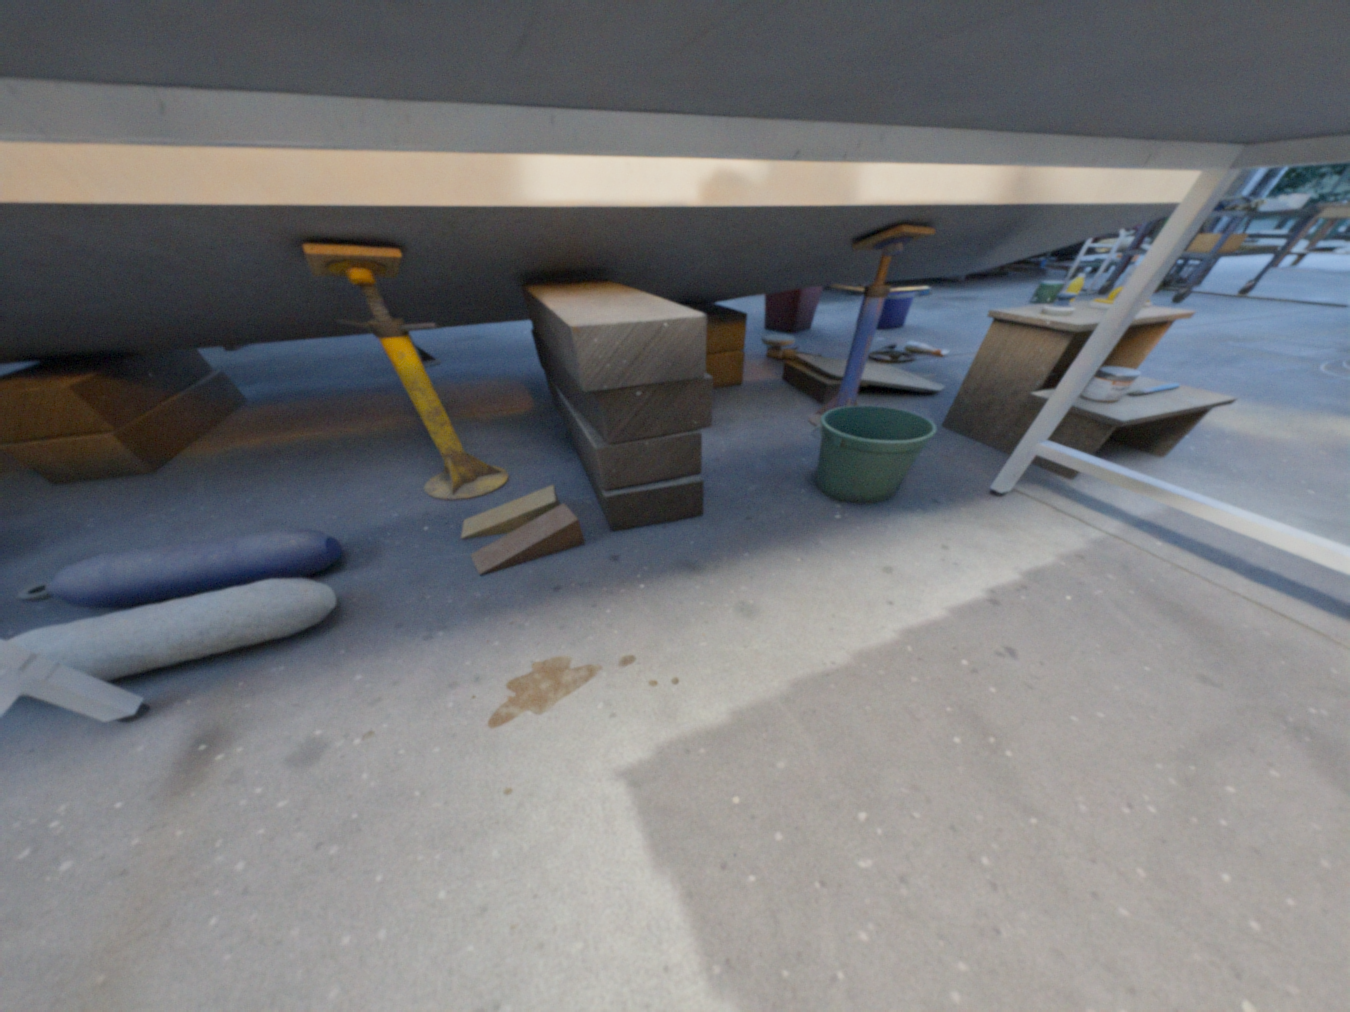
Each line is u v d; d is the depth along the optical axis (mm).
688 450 1031
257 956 481
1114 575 965
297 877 538
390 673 780
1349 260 6583
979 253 1718
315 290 1109
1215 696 722
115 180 617
